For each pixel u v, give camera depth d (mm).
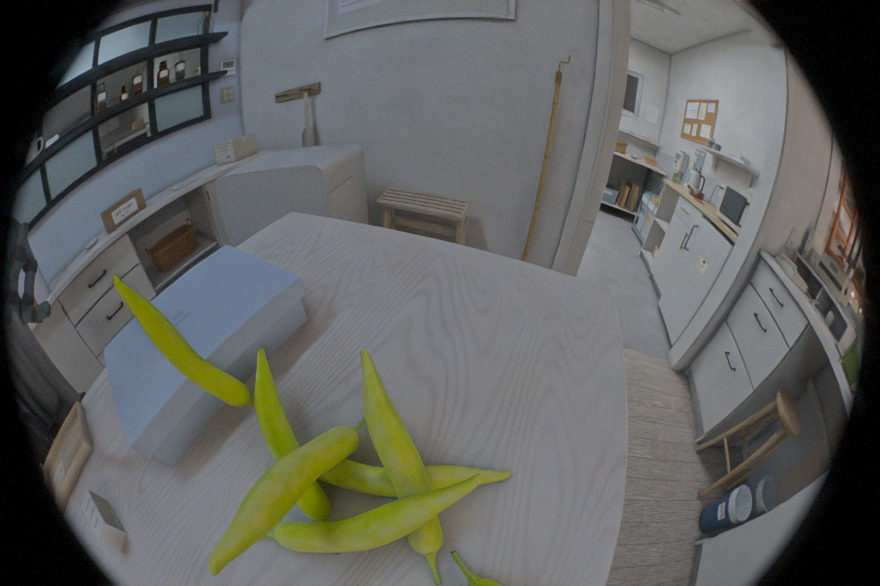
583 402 241
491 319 330
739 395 607
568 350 295
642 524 592
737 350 711
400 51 831
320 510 141
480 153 1026
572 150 869
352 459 195
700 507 534
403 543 143
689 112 1555
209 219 1127
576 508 159
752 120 620
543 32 608
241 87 1128
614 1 381
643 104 2291
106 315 567
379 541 112
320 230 492
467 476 174
